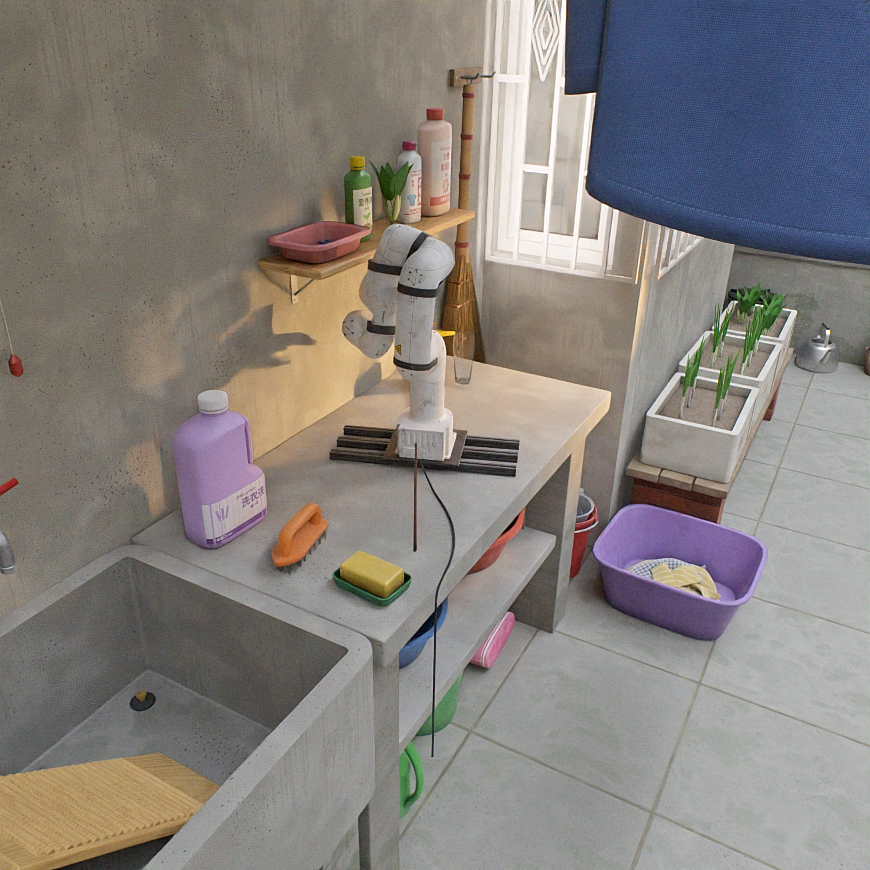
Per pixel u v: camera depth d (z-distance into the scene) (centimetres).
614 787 205.7
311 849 129.4
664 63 46.5
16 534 137.7
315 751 122.6
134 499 159.5
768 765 212.9
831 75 43.3
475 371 239.9
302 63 172.3
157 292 152.1
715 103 46.3
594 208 406.5
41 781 119.4
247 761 113.1
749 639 256.1
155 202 146.7
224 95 155.2
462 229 244.5
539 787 205.2
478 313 265.4
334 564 154.0
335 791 132.1
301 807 123.0
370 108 197.4
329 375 209.2
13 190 122.8
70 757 148.8
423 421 185.6
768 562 293.0
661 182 49.2
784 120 44.9
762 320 352.4
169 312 155.9
